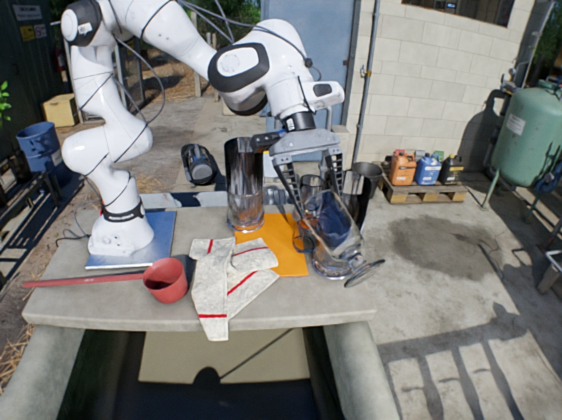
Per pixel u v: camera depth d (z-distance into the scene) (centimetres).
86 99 67.6
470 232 233.3
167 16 52.1
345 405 72.1
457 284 187.7
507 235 230.5
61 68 418.1
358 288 85.3
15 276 175.6
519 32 231.7
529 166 212.4
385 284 188.8
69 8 50.9
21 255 192.4
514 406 118.1
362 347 75.1
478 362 140.4
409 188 258.9
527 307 168.0
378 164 293.5
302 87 48.7
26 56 344.2
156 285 82.3
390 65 250.2
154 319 74.3
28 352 65.7
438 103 273.6
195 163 259.7
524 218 250.7
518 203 273.4
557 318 158.7
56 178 242.3
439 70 254.3
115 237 87.8
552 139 193.4
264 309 78.9
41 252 197.2
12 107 328.4
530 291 179.1
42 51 379.6
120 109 74.1
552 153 199.7
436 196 262.5
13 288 167.2
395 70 253.1
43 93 397.8
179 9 53.6
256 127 399.7
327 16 239.2
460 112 280.2
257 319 76.4
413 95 267.7
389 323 164.8
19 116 345.1
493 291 181.3
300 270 90.0
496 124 290.2
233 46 49.2
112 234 88.7
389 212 253.1
